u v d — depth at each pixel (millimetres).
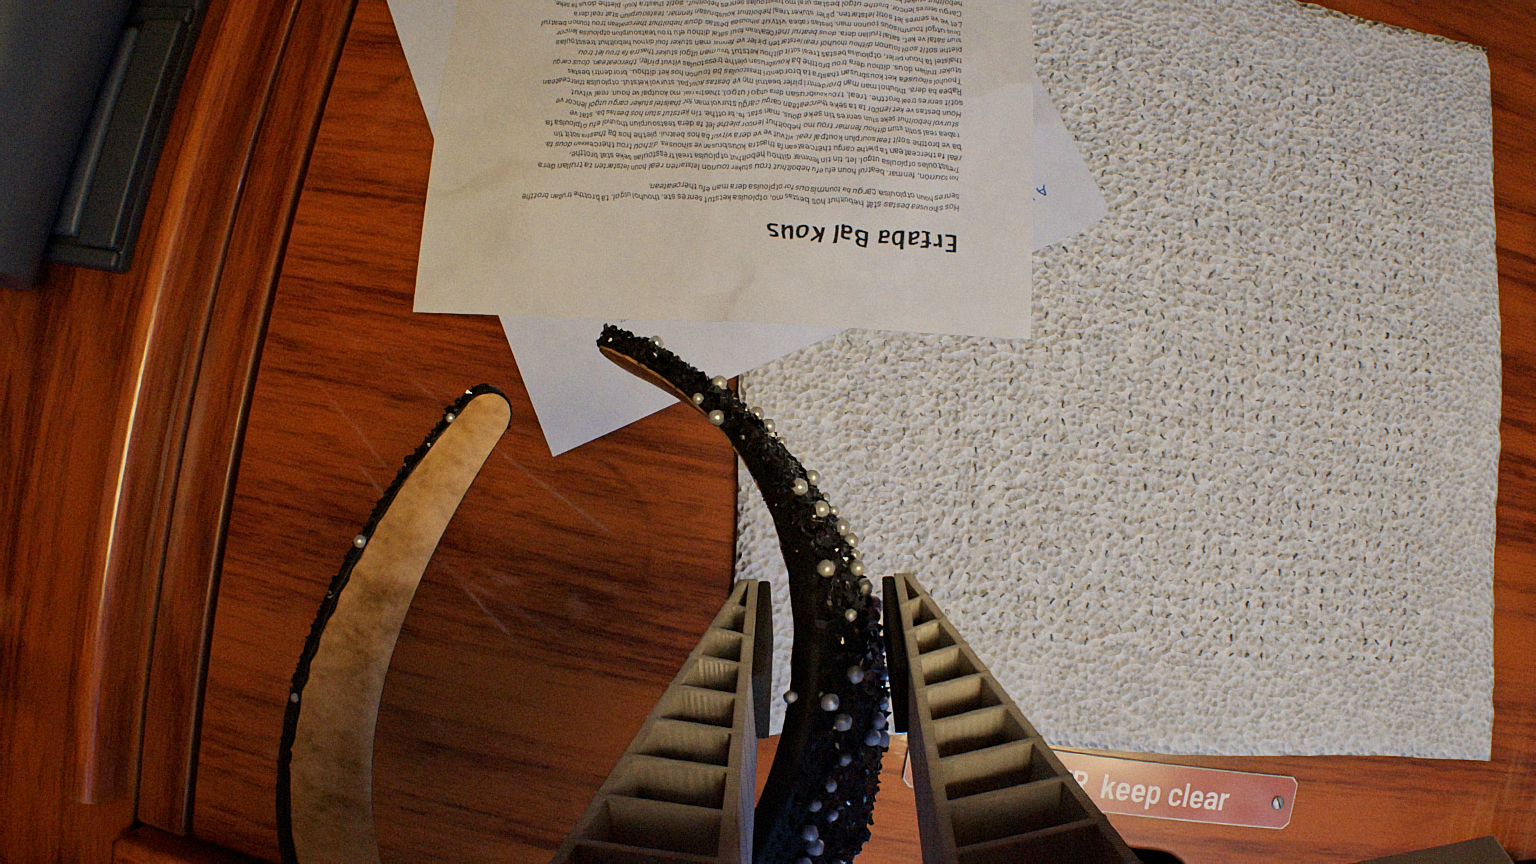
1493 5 423
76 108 364
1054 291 405
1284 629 393
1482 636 390
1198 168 410
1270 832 390
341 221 412
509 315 407
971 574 396
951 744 153
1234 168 411
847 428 400
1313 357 403
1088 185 401
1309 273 406
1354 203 409
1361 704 390
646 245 408
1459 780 391
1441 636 391
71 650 396
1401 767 391
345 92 418
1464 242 407
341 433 404
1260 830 390
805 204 405
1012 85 410
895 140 408
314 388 406
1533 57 421
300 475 403
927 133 408
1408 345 403
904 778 391
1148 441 400
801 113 409
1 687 394
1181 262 407
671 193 410
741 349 401
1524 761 391
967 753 144
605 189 412
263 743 393
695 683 173
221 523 402
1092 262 407
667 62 415
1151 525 397
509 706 395
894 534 397
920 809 155
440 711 395
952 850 124
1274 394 402
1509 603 398
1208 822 389
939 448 399
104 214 394
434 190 412
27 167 344
